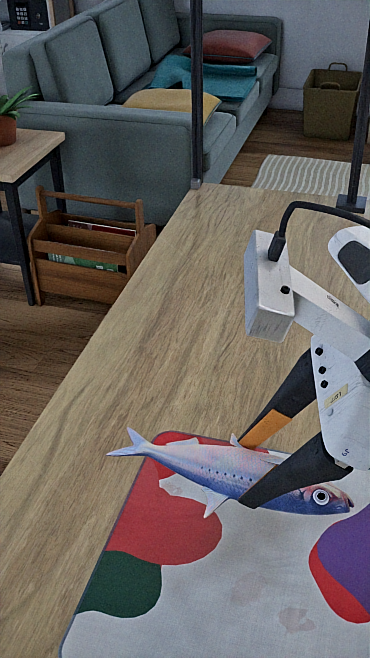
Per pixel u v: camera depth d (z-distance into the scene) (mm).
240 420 890
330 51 4139
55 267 2470
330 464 473
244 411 904
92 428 883
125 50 3300
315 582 692
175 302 1118
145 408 912
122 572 706
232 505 775
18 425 2074
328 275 1178
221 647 637
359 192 3362
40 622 663
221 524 753
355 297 1121
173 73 3380
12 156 2374
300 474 496
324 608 668
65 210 2728
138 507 775
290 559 715
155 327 1062
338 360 500
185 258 1233
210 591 686
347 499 535
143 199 2746
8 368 2299
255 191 1459
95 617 664
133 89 3395
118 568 710
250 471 574
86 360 998
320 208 410
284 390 565
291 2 4038
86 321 2514
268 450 843
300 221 1343
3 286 2721
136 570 707
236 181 3504
